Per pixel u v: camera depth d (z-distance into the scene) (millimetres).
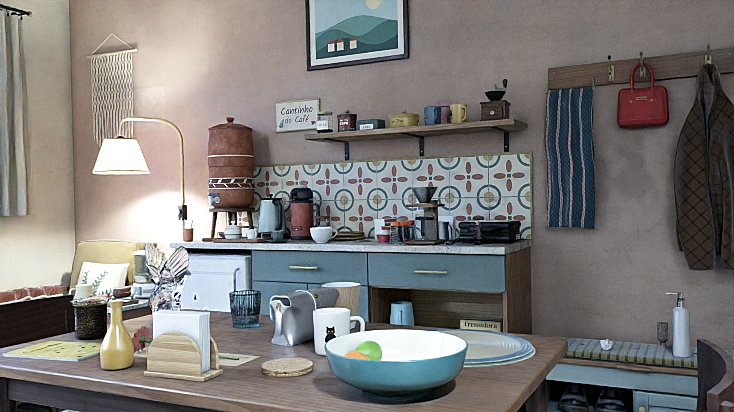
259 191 3738
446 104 3118
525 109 3053
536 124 3031
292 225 3396
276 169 3682
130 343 1331
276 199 3469
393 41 3340
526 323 2947
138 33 4157
